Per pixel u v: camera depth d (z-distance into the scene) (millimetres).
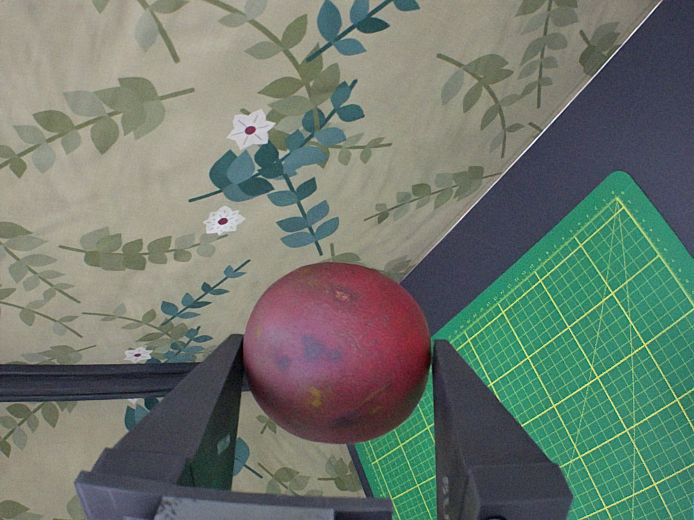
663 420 348
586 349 408
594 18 359
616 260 393
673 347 349
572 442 409
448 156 441
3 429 436
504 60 368
